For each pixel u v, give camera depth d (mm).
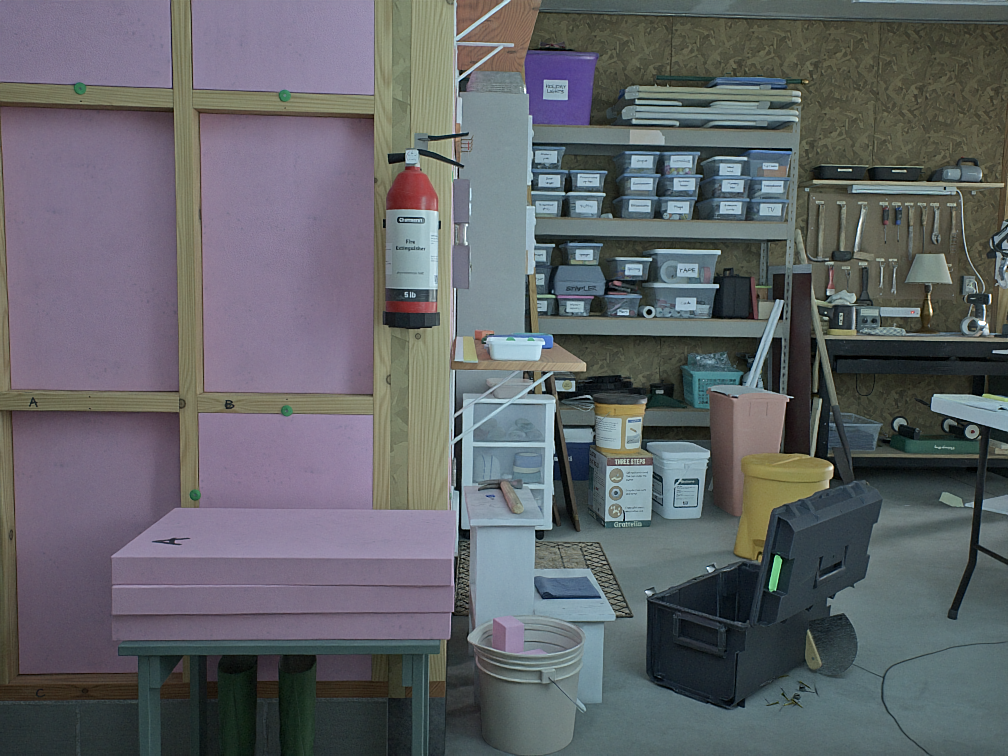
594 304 5788
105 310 2120
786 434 5507
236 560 1716
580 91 5221
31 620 2183
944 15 5581
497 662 2251
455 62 2749
